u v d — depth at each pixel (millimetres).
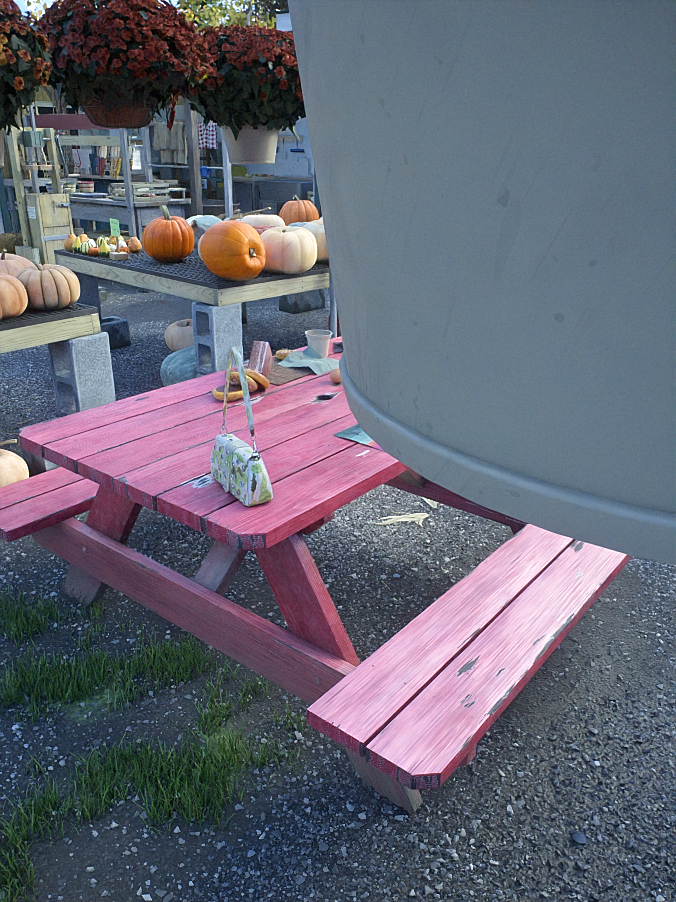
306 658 1633
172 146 9690
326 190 189
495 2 118
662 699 1994
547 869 1519
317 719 1402
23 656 2129
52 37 2756
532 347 143
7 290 2904
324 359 2420
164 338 5619
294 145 11968
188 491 1537
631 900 1454
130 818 1622
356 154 162
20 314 3032
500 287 142
